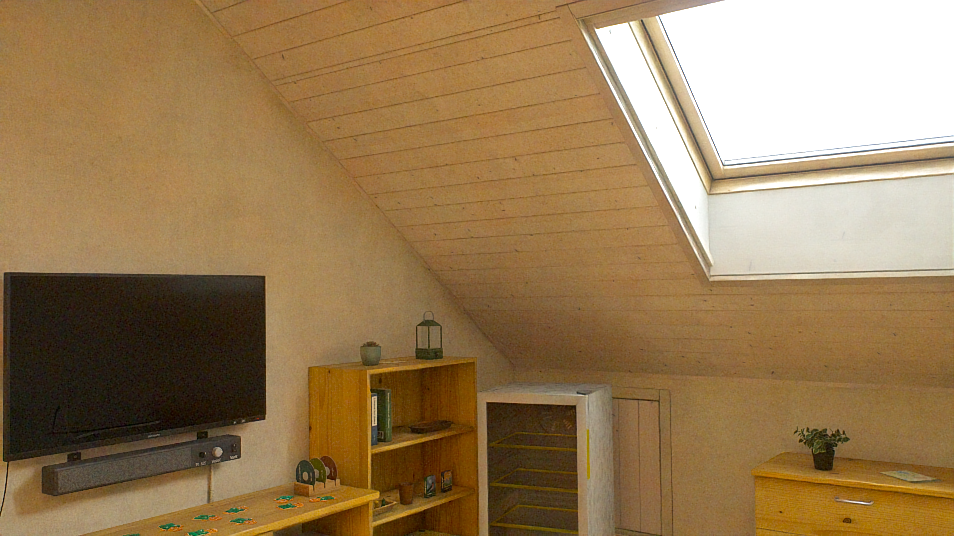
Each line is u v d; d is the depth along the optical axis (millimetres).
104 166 2779
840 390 3709
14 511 2514
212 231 3118
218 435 3114
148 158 2912
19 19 2568
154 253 2920
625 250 3445
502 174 3312
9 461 2437
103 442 2670
